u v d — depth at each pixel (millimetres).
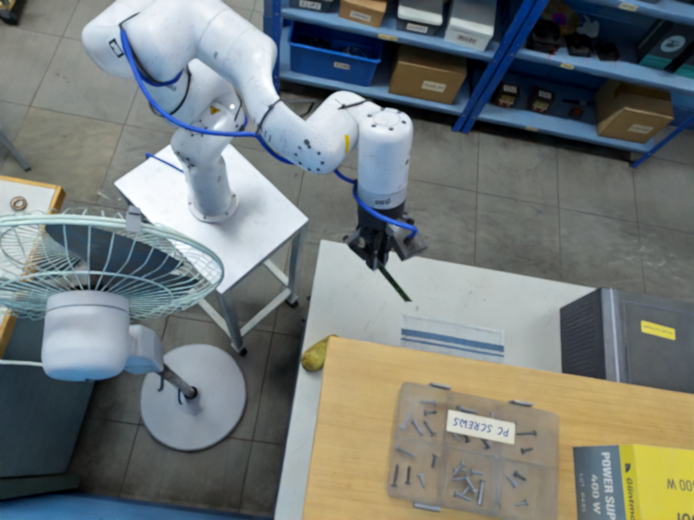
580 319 1167
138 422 1785
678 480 448
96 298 726
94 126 2186
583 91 2488
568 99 2432
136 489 1708
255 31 696
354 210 2219
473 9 1968
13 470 1272
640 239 2384
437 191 2317
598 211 2407
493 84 2140
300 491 1035
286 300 1988
